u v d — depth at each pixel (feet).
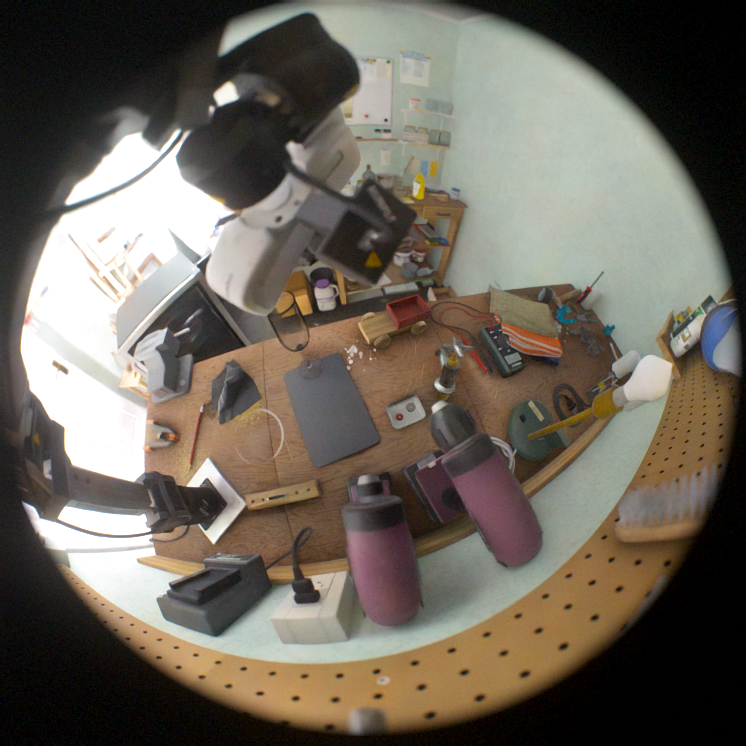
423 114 2.678
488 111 1.854
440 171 4.152
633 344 1.491
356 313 5.768
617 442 0.720
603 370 1.585
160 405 1.424
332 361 1.637
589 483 0.613
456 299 1.994
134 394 3.704
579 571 0.187
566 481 0.819
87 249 1.712
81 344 1.991
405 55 1.239
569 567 0.224
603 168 0.890
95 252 2.106
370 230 0.379
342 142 0.394
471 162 3.136
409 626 0.322
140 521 2.189
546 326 1.619
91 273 2.070
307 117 0.208
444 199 3.821
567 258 2.254
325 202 0.399
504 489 0.485
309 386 1.536
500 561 0.428
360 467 1.275
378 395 1.516
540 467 1.194
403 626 0.328
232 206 0.308
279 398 1.500
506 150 2.198
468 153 3.045
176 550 0.823
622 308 1.566
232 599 0.401
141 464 3.010
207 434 1.336
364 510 0.487
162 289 2.474
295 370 1.600
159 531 0.520
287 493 1.095
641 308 1.253
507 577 0.391
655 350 1.132
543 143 1.478
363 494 0.548
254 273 0.440
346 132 0.372
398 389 1.537
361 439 1.354
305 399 1.487
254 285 0.467
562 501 0.654
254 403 1.466
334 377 1.572
